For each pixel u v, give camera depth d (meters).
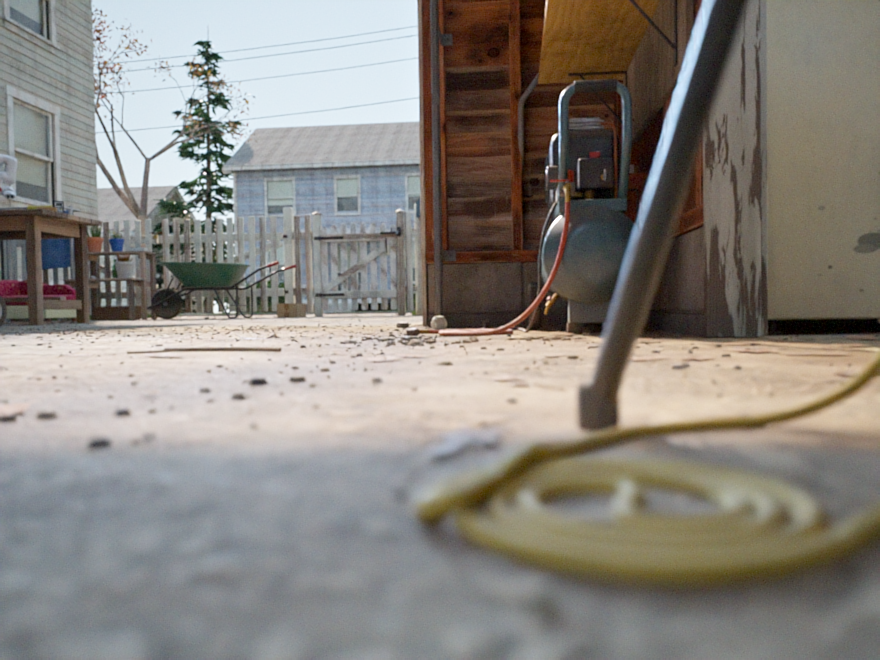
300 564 0.210
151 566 0.216
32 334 2.778
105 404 0.624
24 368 1.003
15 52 9.879
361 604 0.180
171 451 0.404
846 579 0.192
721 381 0.699
